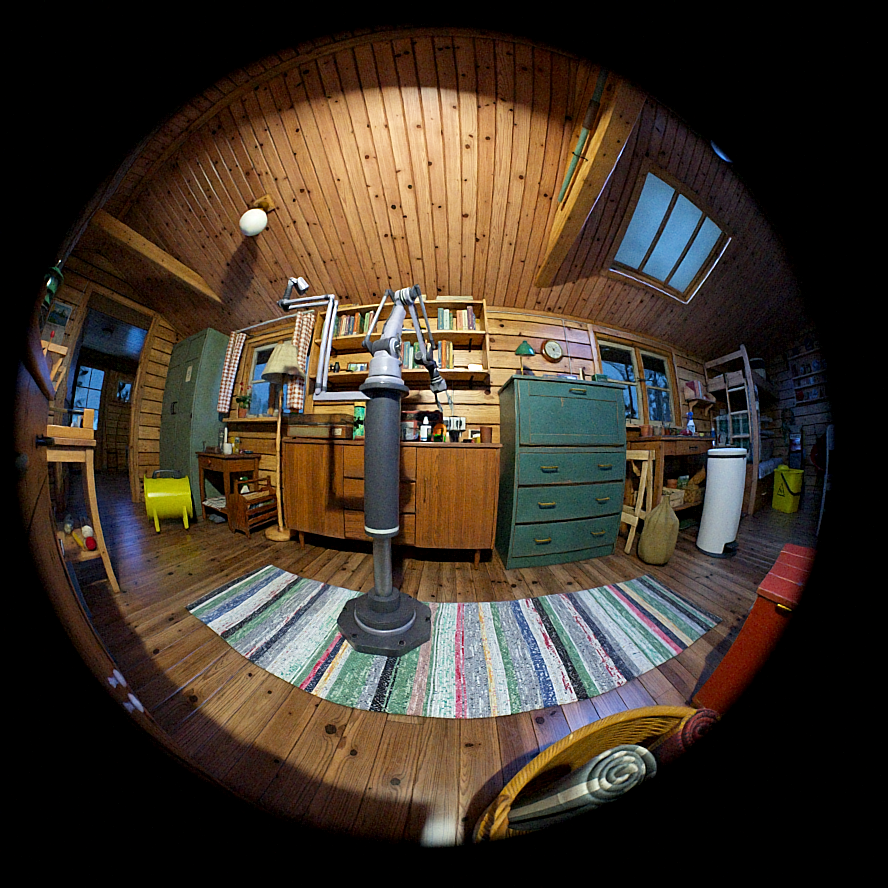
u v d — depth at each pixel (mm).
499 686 390
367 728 245
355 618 665
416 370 1465
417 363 1038
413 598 856
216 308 1446
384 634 604
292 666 407
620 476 1115
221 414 1746
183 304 1248
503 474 1444
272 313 1670
